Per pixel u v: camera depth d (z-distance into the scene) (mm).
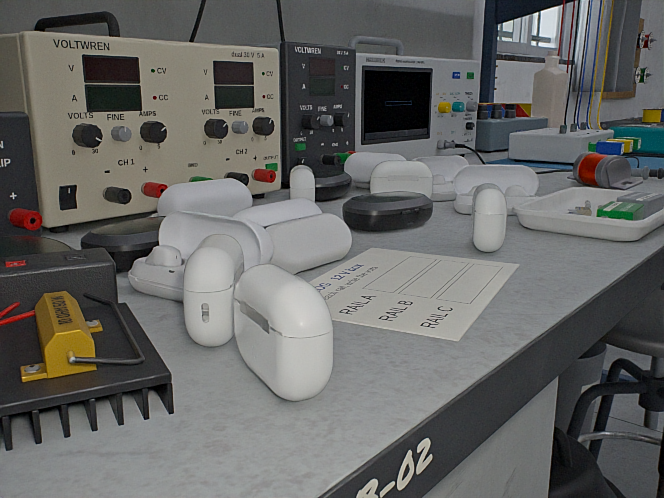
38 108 483
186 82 579
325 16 1290
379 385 257
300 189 552
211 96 602
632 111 3020
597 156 757
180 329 316
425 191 626
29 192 456
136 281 364
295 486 192
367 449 212
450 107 996
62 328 227
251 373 267
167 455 208
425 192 626
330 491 191
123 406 240
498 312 341
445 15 1635
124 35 958
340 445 214
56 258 304
